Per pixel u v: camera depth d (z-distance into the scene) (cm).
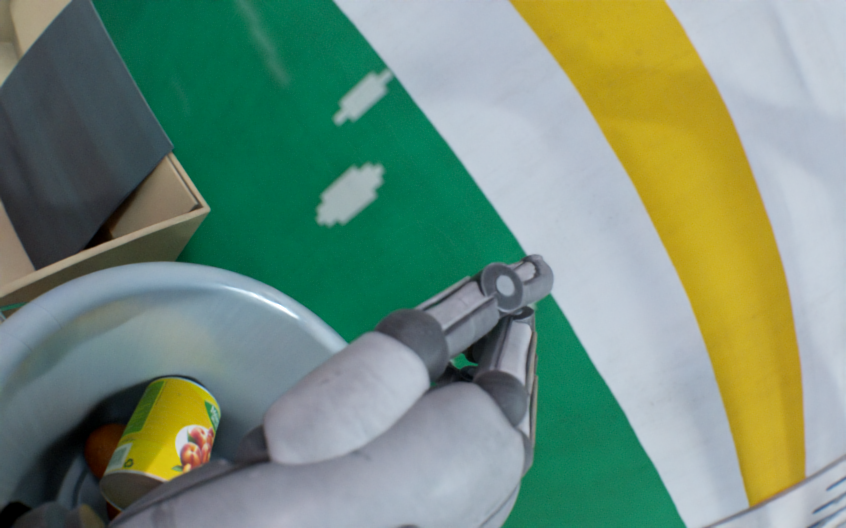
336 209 43.0
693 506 51.2
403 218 41.7
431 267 43.3
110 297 13.5
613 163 34.4
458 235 41.0
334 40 35.4
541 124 34.6
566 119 33.9
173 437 19.8
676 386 42.3
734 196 32.2
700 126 30.6
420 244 42.4
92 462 19.3
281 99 39.2
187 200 27.4
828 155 27.0
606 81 31.5
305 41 36.0
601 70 31.2
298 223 44.9
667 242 36.0
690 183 33.0
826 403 37.5
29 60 21.4
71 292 11.5
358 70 36.2
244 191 45.0
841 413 37.3
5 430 8.2
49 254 24.7
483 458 5.7
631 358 42.2
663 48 28.8
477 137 36.5
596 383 44.6
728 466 46.0
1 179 22.4
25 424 10.5
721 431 43.6
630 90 31.3
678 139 31.8
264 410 28.7
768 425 41.4
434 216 40.8
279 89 38.7
